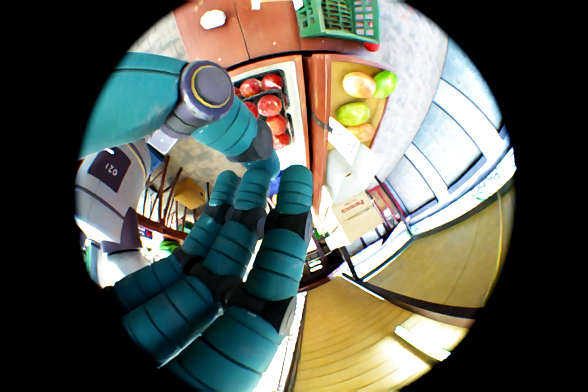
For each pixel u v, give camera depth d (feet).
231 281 0.178
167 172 3.398
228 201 0.338
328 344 1.800
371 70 0.733
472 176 2.855
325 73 0.645
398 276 3.604
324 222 3.352
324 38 0.542
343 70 0.737
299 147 1.868
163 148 2.067
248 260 0.239
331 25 0.378
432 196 8.702
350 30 0.413
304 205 0.253
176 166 3.492
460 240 1.605
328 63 0.566
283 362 2.014
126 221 0.421
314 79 0.811
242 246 0.230
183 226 4.623
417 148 8.956
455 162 4.705
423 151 8.349
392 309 1.947
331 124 1.032
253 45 0.501
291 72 0.884
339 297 5.161
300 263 0.191
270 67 0.787
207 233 0.262
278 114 1.043
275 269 0.165
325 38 0.542
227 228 0.238
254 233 0.265
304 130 1.397
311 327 3.183
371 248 12.133
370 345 1.077
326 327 2.833
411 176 11.315
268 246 0.196
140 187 0.765
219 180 0.338
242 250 0.225
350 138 0.875
